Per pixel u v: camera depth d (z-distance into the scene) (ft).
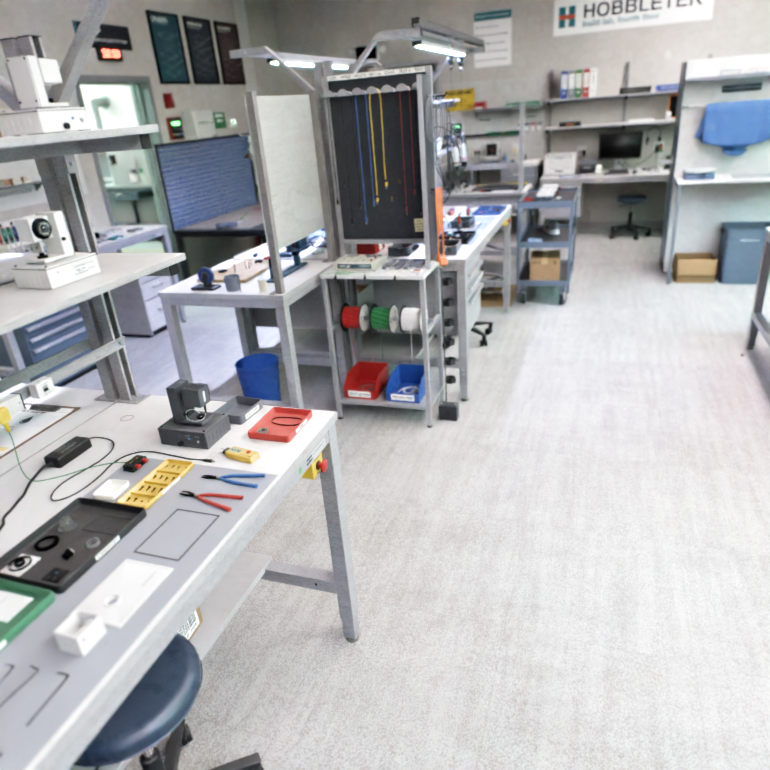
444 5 24.930
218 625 6.229
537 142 25.880
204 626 6.231
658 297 17.554
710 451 10.125
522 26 24.359
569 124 24.442
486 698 6.290
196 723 6.283
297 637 7.210
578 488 9.470
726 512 8.679
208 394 5.519
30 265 4.837
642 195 24.128
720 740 5.706
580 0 23.357
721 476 9.469
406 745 5.896
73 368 5.788
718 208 18.379
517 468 10.104
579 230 26.644
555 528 8.647
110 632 3.573
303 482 10.213
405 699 6.351
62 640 3.420
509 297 17.255
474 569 8.021
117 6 18.622
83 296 4.625
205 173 21.292
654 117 24.207
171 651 4.798
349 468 10.499
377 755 5.827
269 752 5.938
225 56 23.900
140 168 31.136
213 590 6.697
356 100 10.537
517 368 13.778
